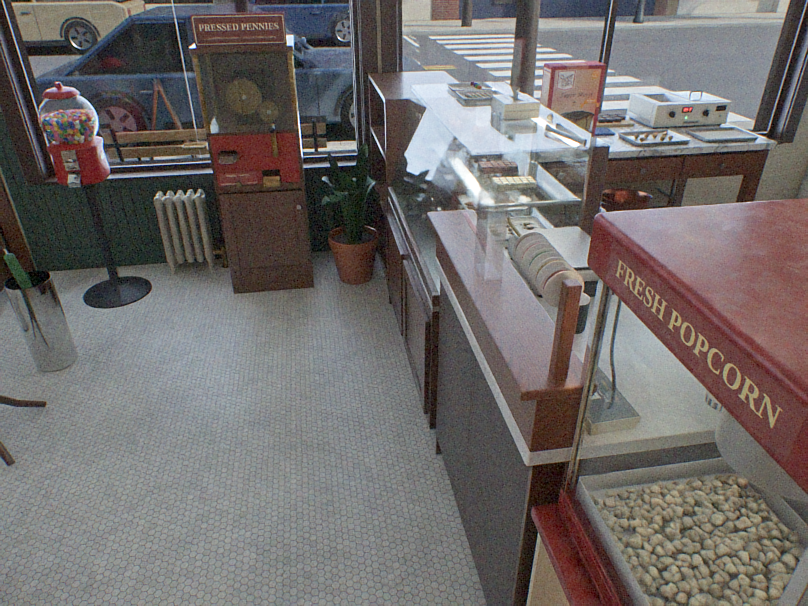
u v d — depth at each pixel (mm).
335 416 2711
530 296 1474
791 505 1173
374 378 2953
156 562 2062
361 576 2010
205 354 3142
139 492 2333
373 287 3767
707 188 4507
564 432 1222
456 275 1613
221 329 3353
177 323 3411
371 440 2575
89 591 1969
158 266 4045
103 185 3747
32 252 3904
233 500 2295
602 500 1208
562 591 1219
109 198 3815
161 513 2244
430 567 2037
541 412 1183
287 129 3263
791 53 4168
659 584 1049
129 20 6255
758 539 1120
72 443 2571
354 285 3792
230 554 2087
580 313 1585
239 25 2988
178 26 6371
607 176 3370
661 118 3646
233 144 3251
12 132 3525
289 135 3275
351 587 1975
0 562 2066
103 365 3063
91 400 2821
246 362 3078
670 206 4333
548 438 1224
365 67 3661
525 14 5811
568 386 1166
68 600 1942
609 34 3896
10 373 3010
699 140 3455
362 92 3751
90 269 4013
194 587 1979
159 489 2345
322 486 2353
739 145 3384
